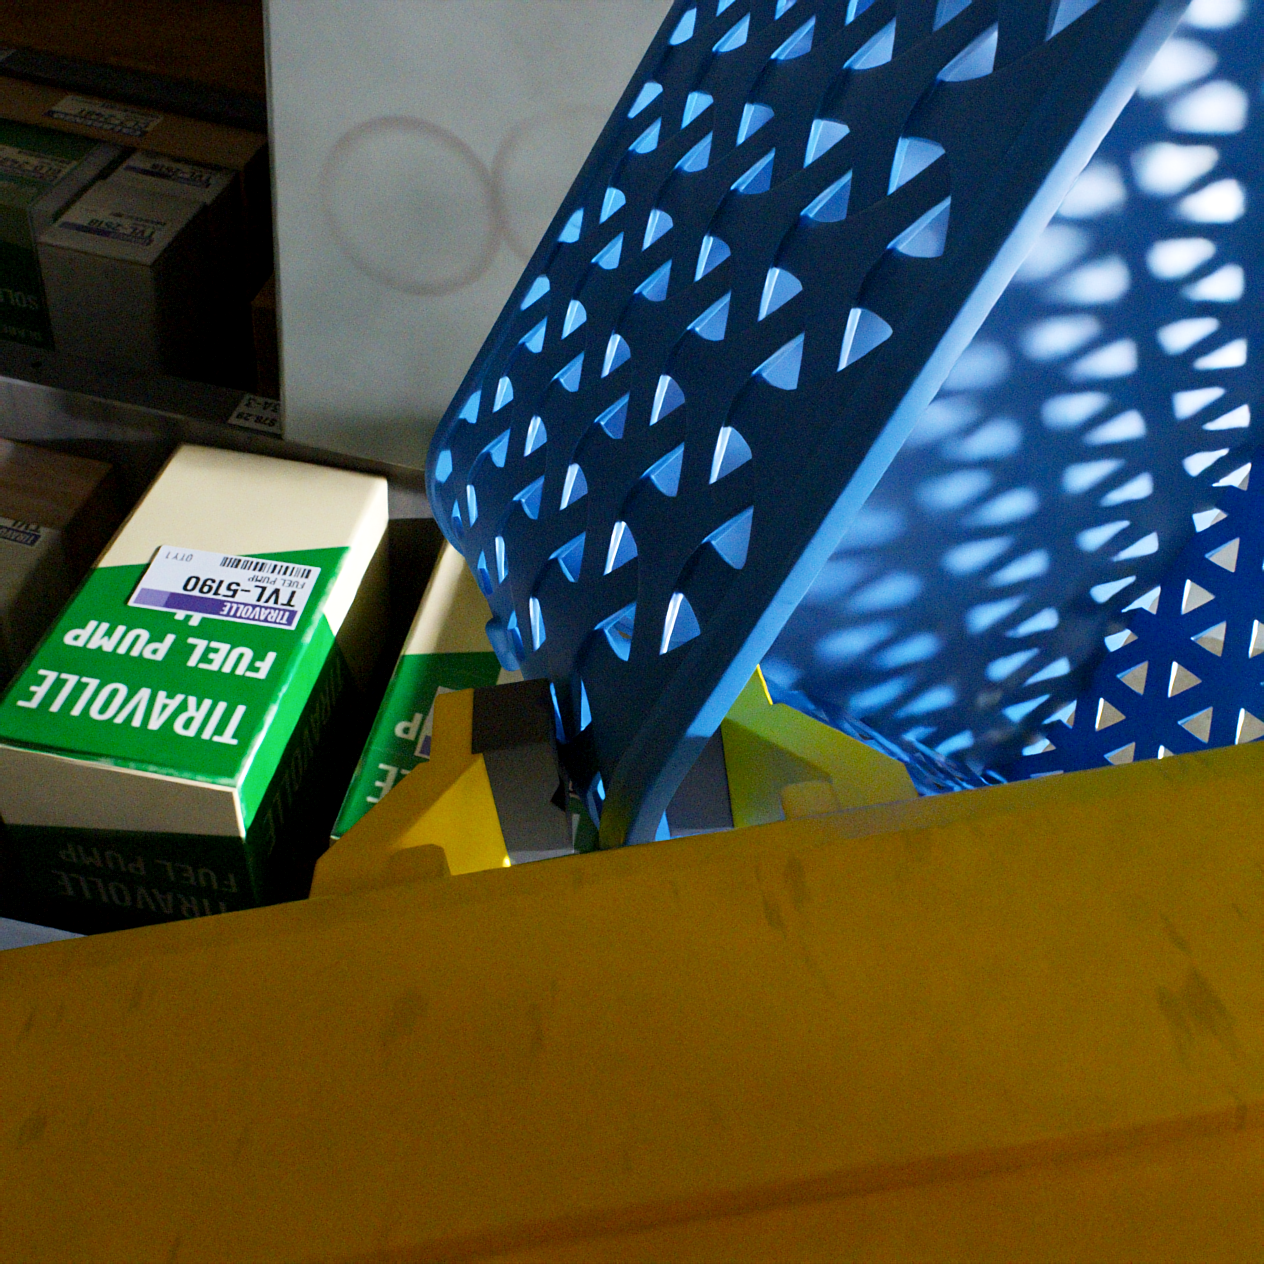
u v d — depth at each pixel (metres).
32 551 0.605
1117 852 0.103
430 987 0.102
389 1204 0.085
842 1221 0.082
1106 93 0.116
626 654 0.231
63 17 1.023
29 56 0.895
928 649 0.294
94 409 0.631
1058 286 0.260
